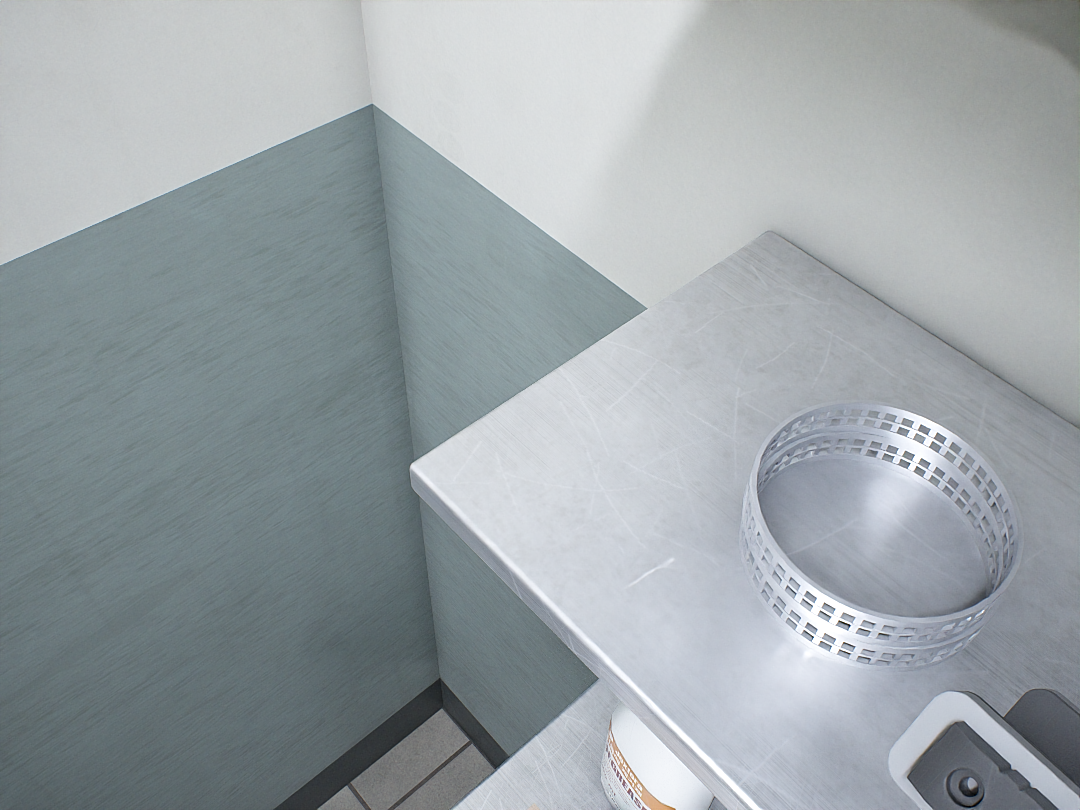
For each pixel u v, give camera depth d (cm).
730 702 34.6
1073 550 39.3
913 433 39.7
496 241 74.9
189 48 64.9
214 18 64.9
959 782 17.4
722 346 45.9
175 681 108.5
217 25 65.3
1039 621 37.2
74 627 91.5
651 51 52.4
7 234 63.9
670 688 34.9
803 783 32.9
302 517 106.5
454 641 143.2
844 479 41.2
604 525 39.2
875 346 46.3
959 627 34.4
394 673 147.9
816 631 35.5
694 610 36.9
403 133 77.2
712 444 42.1
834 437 40.6
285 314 86.0
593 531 39.0
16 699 91.9
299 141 75.8
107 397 77.8
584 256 67.0
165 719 111.7
